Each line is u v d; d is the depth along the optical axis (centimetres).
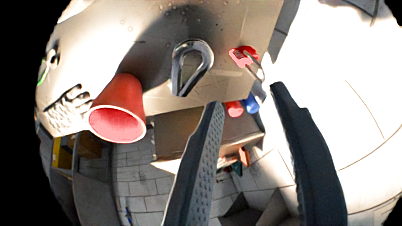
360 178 13.5
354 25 10.4
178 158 39.9
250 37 20.0
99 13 5.1
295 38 29.8
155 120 49.8
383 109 9.1
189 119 53.9
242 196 98.3
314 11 18.9
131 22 9.9
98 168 82.6
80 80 9.8
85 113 14.4
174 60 17.0
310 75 28.7
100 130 12.2
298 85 33.8
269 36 20.8
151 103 23.8
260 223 36.8
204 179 5.1
